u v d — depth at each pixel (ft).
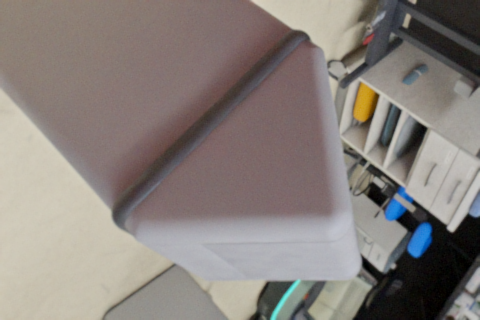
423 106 7.888
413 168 8.339
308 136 2.283
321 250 2.307
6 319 5.414
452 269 12.607
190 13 2.761
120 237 6.201
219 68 2.544
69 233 5.424
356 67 8.378
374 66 8.441
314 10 6.860
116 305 7.025
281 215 2.113
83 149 2.405
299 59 2.509
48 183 4.793
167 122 2.420
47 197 4.884
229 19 2.703
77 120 2.494
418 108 7.846
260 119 2.361
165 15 2.777
